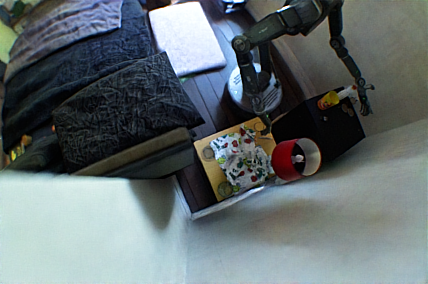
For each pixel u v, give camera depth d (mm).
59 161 912
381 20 594
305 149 813
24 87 949
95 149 696
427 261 91
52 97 939
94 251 196
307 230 492
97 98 719
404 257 147
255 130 1094
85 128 703
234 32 1889
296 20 506
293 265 361
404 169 391
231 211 1183
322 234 421
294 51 1646
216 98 1732
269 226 676
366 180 547
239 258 525
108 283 183
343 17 883
